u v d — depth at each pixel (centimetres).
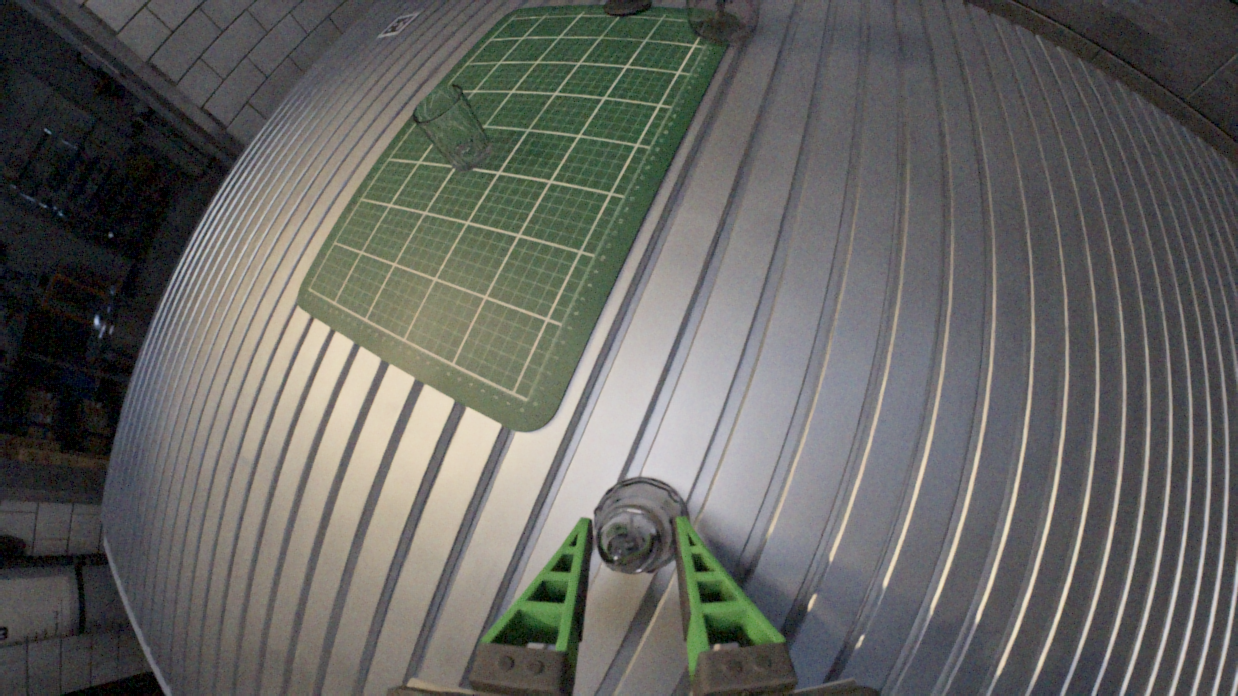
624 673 17.2
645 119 27.4
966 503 16.4
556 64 31.9
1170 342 14.2
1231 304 12.2
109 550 27.8
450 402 23.5
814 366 21.5
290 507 23.4
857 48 27.5
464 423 22.9
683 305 22.7
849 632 16.6
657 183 25.3
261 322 29.9
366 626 19.8
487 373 23.3
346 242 29.7
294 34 56.2
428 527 21.3
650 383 21.7
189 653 20.5
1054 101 22.5
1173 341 14.1
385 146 33.5
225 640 20.6
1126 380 14.9
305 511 23.0
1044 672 11.2
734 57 29.1
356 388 25.2
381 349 25.3
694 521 20.2
